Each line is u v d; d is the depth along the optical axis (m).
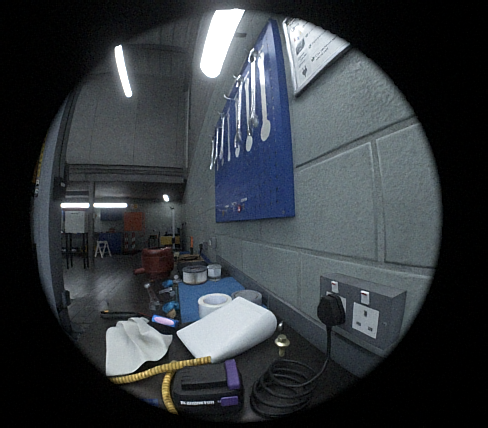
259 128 0.649
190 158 3.949
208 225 1.832
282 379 0.304
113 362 0.326
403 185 0.245
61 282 1.589
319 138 0.413
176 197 7.959
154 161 5.064
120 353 0.363
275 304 0.575
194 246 3.177
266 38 0.570
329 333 0.303
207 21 2.230
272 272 0.628
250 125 0.603
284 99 0.519
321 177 0.412
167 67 4.926
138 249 7.902
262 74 0.612
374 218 0.293
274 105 0.545
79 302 2.451
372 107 0.282
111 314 0.530
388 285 0.264
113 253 7.194
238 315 0.453
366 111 0.294
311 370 0.304
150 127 5.060
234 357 0.376
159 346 0.394
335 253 0.375
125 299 0.687
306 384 0.255
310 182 0.448
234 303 0.513
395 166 0.255
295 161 0.506
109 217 7.332
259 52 0.626
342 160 0.355
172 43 4.152
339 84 0.344
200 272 0.905
